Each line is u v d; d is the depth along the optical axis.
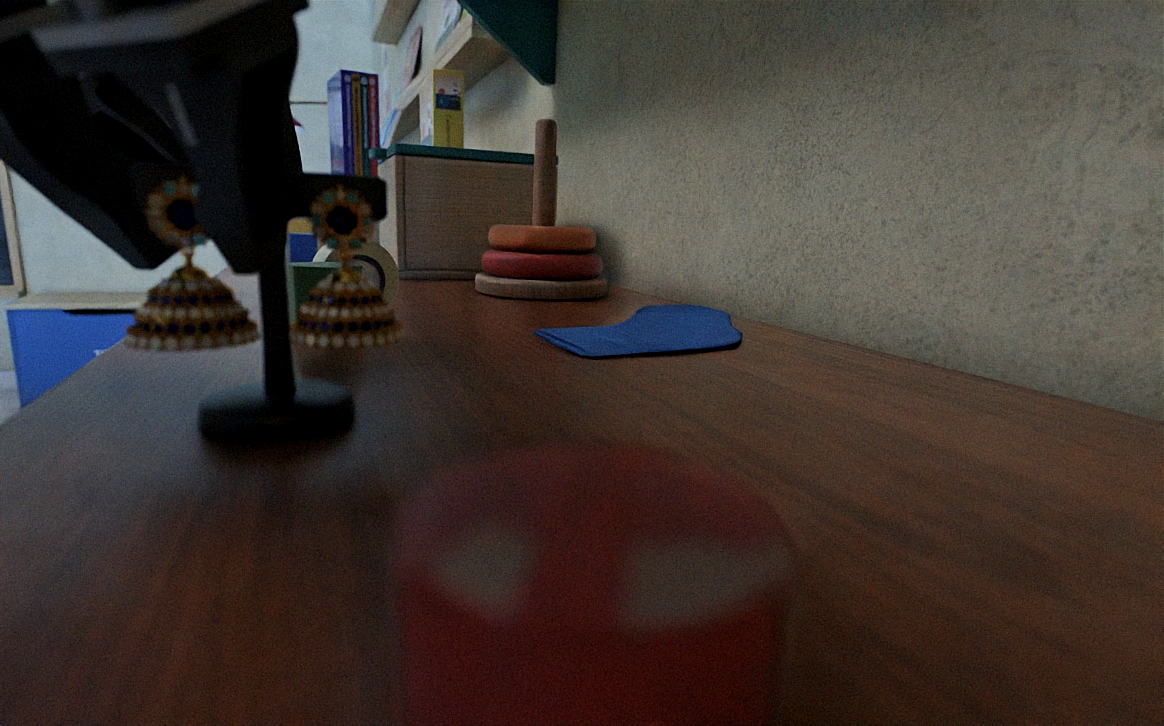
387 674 0.103
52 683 0.098
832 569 0.140
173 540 0.141
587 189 0.858
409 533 0.062
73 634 0.109
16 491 0.161
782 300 0.512
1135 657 0.115
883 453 0.216
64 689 0.097
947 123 0.374
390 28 2.274
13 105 0.179
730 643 0.053
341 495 0.167
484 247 0.747
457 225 0.730
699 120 0.608
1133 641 0.119
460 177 0.720
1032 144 0.331
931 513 0.171
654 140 0.688
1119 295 0.298
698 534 0.064
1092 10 0.303
